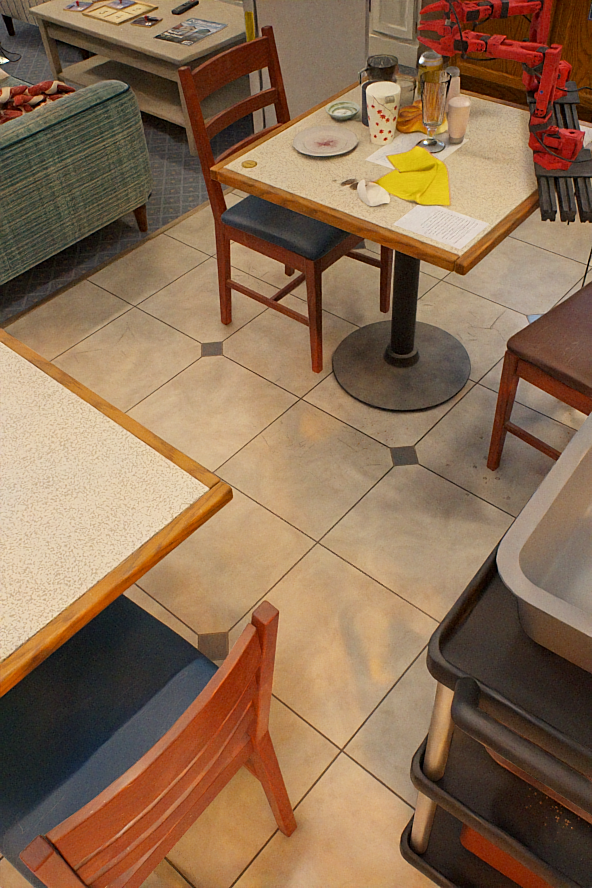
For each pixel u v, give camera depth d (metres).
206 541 2.151
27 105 2.906
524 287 2.864
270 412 2.483
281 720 1.795
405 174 1.967
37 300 2.954
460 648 0.949
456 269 1.713
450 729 1.062
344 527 2.161
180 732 0.908
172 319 2.835
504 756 0.795
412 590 2.013
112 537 1.236
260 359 2.660
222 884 1.570
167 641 1.407
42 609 1.152
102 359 2.700
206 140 2.305
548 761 0.778
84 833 0.861
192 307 2.878
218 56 2.277
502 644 0.950
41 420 1.425
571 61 3.503
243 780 1.707
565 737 0.846
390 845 1.604
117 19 3.673
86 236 2.973
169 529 1.241
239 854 1.606
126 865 1.075
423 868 1.416
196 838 1.631
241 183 1.994
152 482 1.310
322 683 1.852
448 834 1.467
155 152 3.722
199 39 3.449
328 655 1.900
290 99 3.141
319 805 1.664
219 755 1.147
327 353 2.665
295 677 1.865
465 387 2.518
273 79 2.451
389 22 4.179
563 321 1.960
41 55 4.625
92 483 1.315
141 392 2.576
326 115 2.218
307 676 1.866
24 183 2.655
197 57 3.381
